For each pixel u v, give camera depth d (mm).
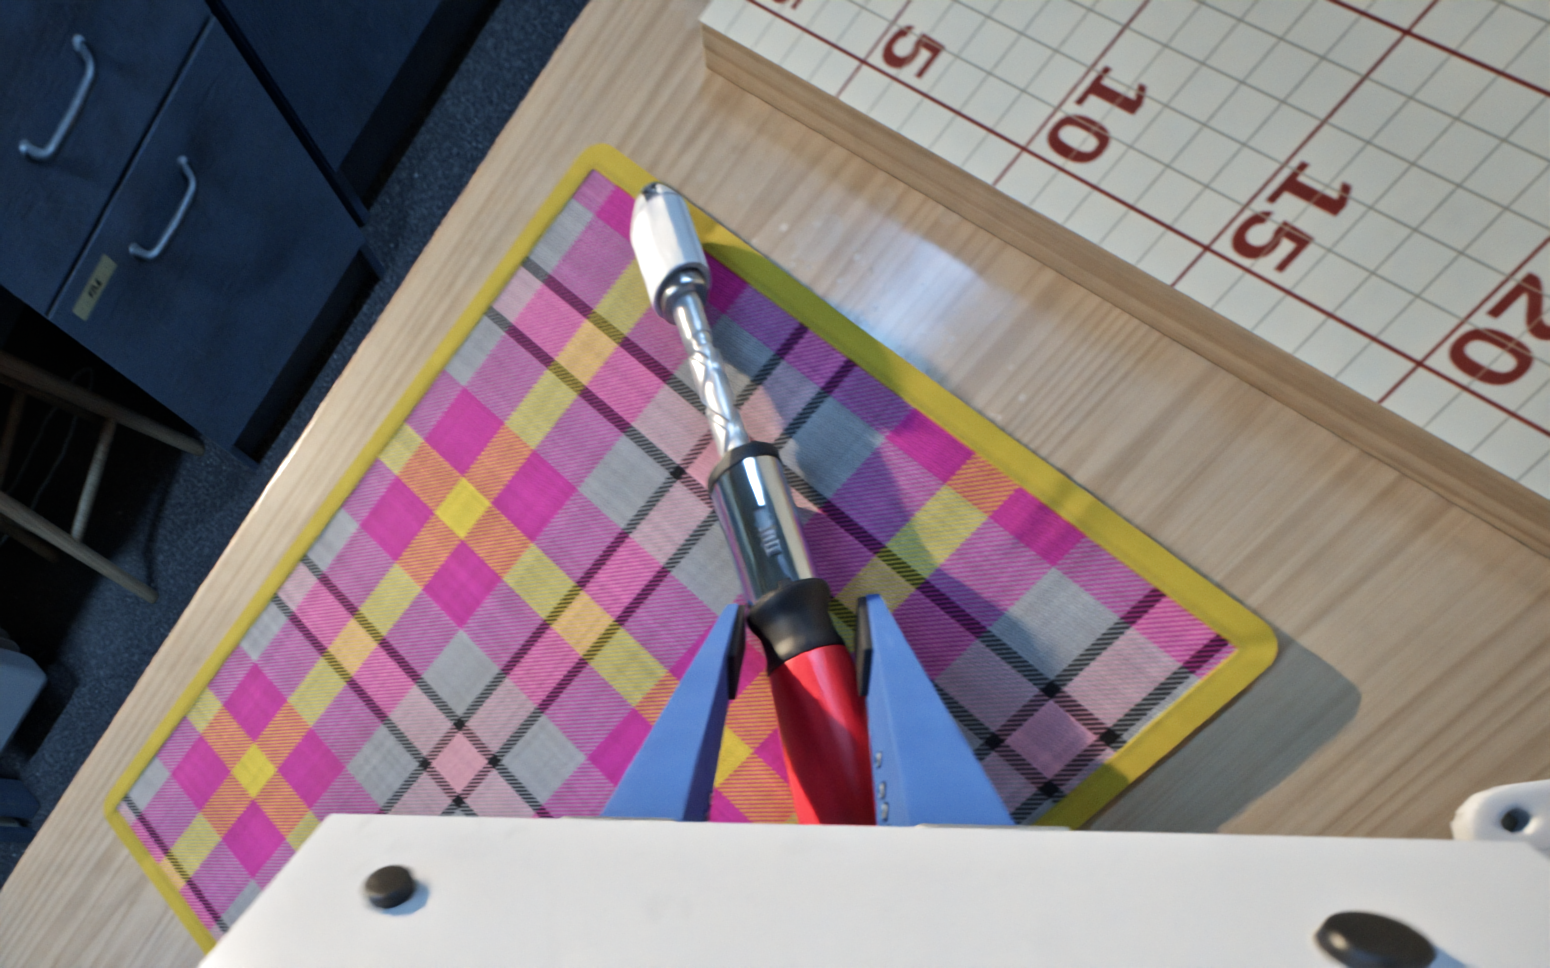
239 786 251
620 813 110
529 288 216
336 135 1123
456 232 229
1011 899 62
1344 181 150
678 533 202
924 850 69
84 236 923
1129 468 172
